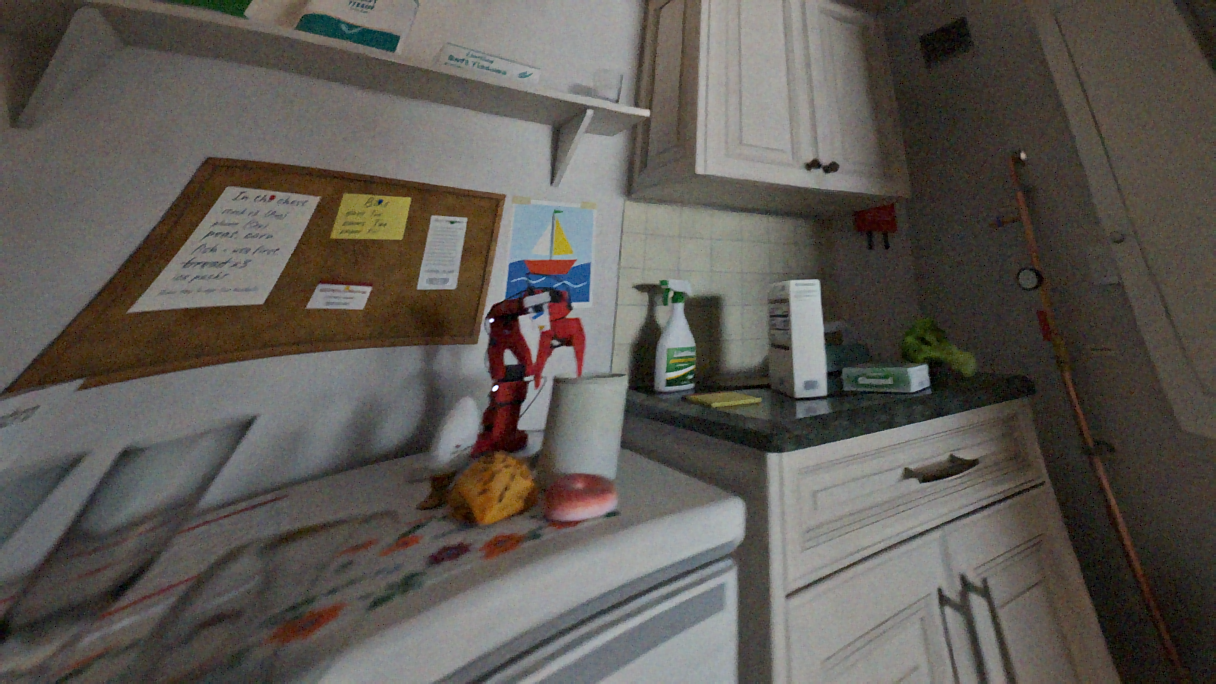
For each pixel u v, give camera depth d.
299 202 1.013
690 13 1.576
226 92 1.041
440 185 1.181
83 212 0.874
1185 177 1.221
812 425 0.795
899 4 2.410
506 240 1.213
